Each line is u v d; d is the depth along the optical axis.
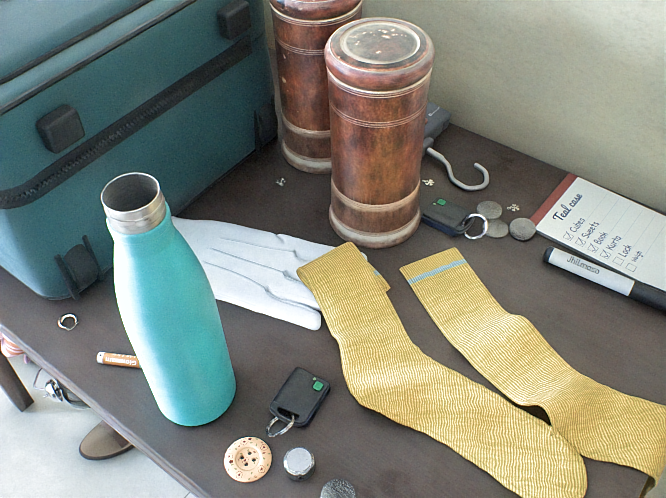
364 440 0.586
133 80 0.627
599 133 0.784
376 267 0.715
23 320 0.681
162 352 0.508
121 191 0.454
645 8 0.666
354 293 0.675
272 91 0.809
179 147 0.722
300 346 0.652
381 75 0.576
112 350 0.655
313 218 0.766
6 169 0.563
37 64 0.574
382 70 0.577
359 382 0.621
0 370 1.314
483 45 0.809
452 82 0.872
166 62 0.651
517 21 0.762
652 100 0.720
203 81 0.705
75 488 1.307
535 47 0.768
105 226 0.683
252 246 0.721
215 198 0.792
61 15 0.608
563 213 0.753
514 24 0.766
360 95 0.595
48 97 0.564
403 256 0.725
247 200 0.788
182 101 0.694
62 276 0.669
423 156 0.831
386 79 0.577
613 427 0.584
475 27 0.800
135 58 0.619
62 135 0.572
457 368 0.631
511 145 0.876
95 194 0.655
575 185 0.783
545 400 0.579
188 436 0.593
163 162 0.713
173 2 0.639
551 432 0.577
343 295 0.671
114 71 0.606
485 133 0.890
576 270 0.693
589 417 0.587
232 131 0.780
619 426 0.584
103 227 0.681
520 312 0.672
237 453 0.579
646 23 0.674
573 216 0.750
